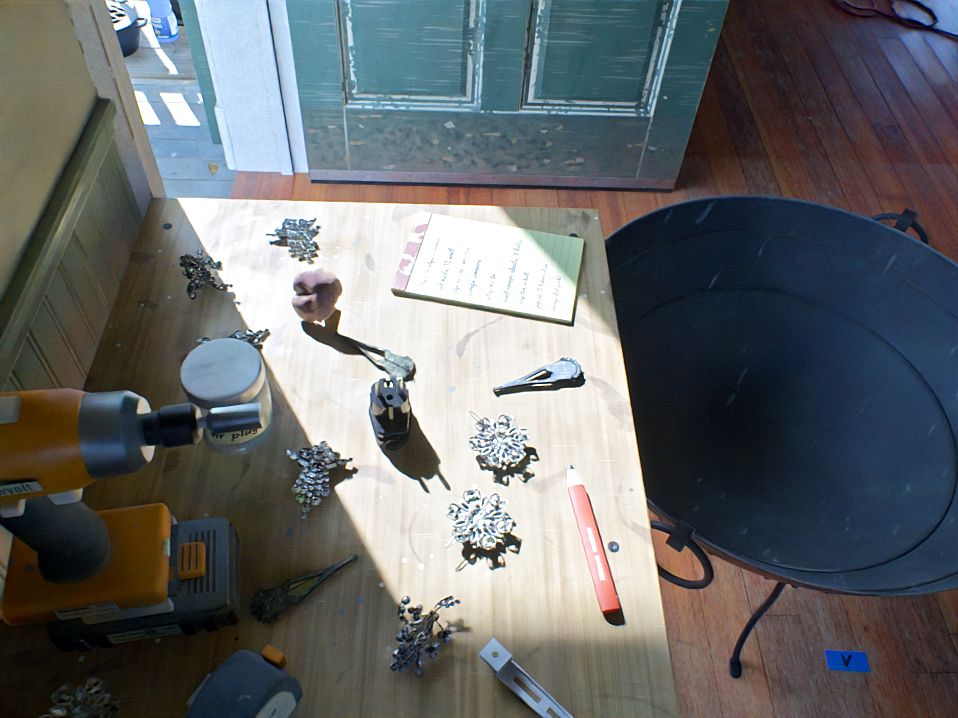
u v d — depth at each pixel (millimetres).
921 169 2425
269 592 655
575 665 631
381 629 643
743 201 1592
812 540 1365
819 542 1358
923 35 2914
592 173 2253
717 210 1594
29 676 611
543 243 921
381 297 866
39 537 528
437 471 735
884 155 2461
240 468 729
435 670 625
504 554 687
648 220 1548
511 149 2191
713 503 1423
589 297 878
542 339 838
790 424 1575
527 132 2150
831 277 1611
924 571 1213
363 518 703
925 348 1522
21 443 451
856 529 1377
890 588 1157
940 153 2478
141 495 709
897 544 1313
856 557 1303
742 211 1601
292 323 838
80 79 835
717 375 1617
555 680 624
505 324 849
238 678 545
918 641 1524
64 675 612
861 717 1434
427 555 684
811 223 1598
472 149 2190
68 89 809
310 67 2000
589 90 2059
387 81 2036
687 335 1620
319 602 655
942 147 2497
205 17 1949
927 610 1562
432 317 851
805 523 1409
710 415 1578
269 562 675
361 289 872
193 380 682
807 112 2587
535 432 766
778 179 2369
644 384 1547
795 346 1626
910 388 1518
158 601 583
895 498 1409
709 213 1594
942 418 1459
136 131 926
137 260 886
